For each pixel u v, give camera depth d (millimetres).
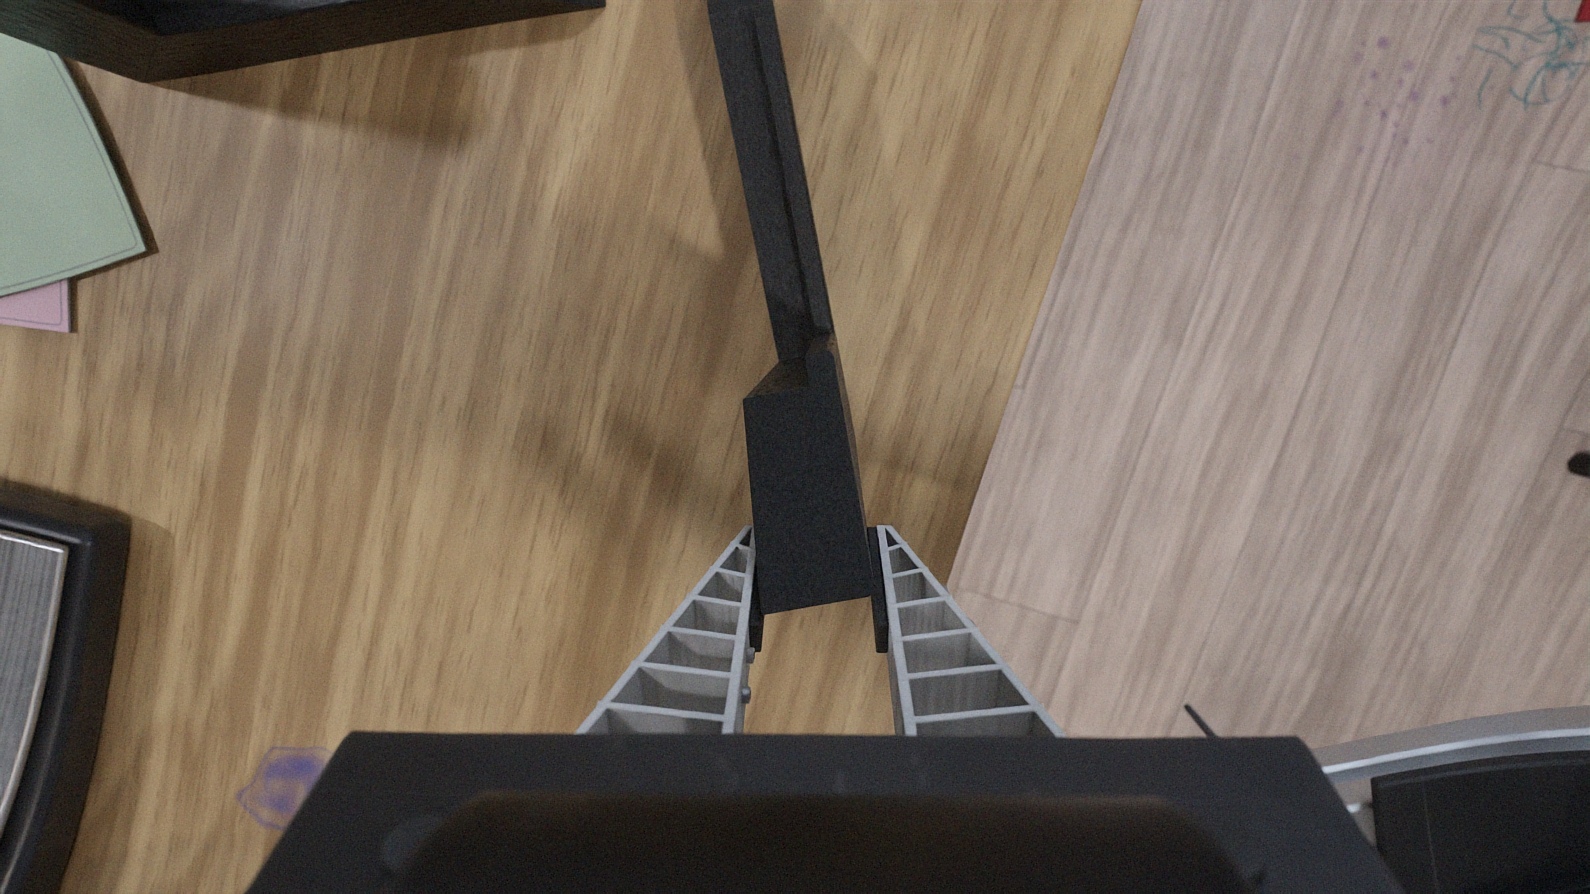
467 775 81
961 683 132
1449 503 1204
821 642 331
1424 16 1104
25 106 308
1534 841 282
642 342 316
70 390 329
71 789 340
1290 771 80
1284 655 1251
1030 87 296
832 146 302
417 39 302
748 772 81
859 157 302
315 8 263
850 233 306
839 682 334
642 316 314
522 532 330
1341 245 1155
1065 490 1226
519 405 322
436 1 271
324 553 335
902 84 297
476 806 56
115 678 348
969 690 133
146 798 357
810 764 82
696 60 299
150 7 271
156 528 337
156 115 310
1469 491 1200
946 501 320
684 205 307
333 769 82
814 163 303
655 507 326
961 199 302
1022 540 1241
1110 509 1228
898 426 316
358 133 308
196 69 300
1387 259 1155
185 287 320
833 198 304
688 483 324
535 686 340
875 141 301
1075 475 1222
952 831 52
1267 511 1218
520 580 333
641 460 323
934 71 296
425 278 316
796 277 275
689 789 80
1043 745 84
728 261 309
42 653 313
